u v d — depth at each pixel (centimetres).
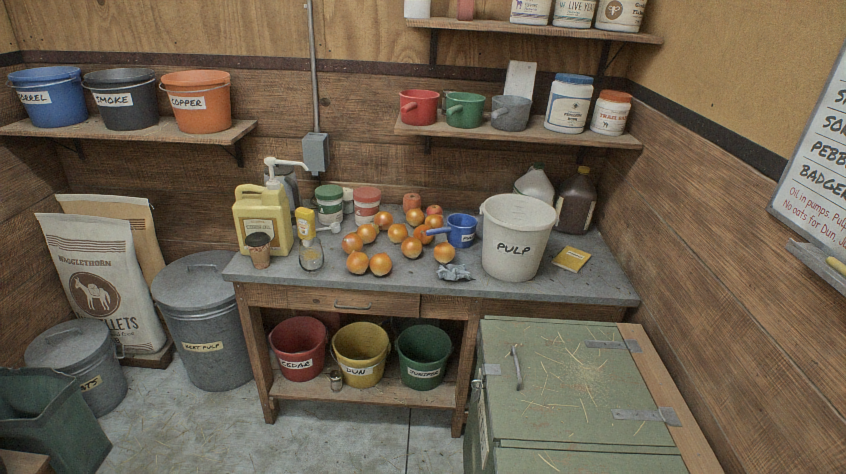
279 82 172.4
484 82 169.5
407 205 184.3
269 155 189.1
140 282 191.5
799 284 81.5
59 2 158.9
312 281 144.2
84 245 180.0
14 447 146.5
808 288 79.4
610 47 160.4
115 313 193.4
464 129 150.3
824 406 73.8
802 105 82.7
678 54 128.9
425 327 195.0
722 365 102.0
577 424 106.4
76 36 165.4
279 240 150.1
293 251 157.9
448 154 185.4
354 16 158.8
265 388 177.8
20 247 175.6
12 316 173.3
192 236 212.7
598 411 110.0
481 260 158.8
